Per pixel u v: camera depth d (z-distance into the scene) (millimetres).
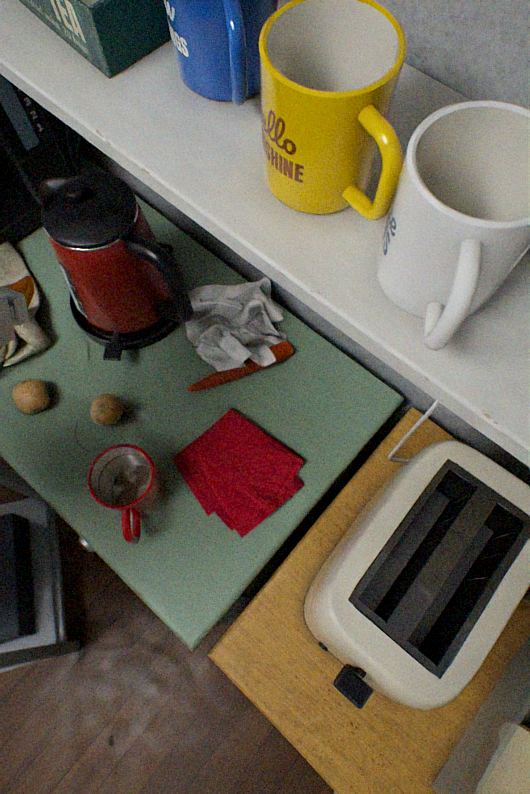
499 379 329
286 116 310
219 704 1423
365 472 764
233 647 679
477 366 332
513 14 364
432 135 291
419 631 576
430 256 288
